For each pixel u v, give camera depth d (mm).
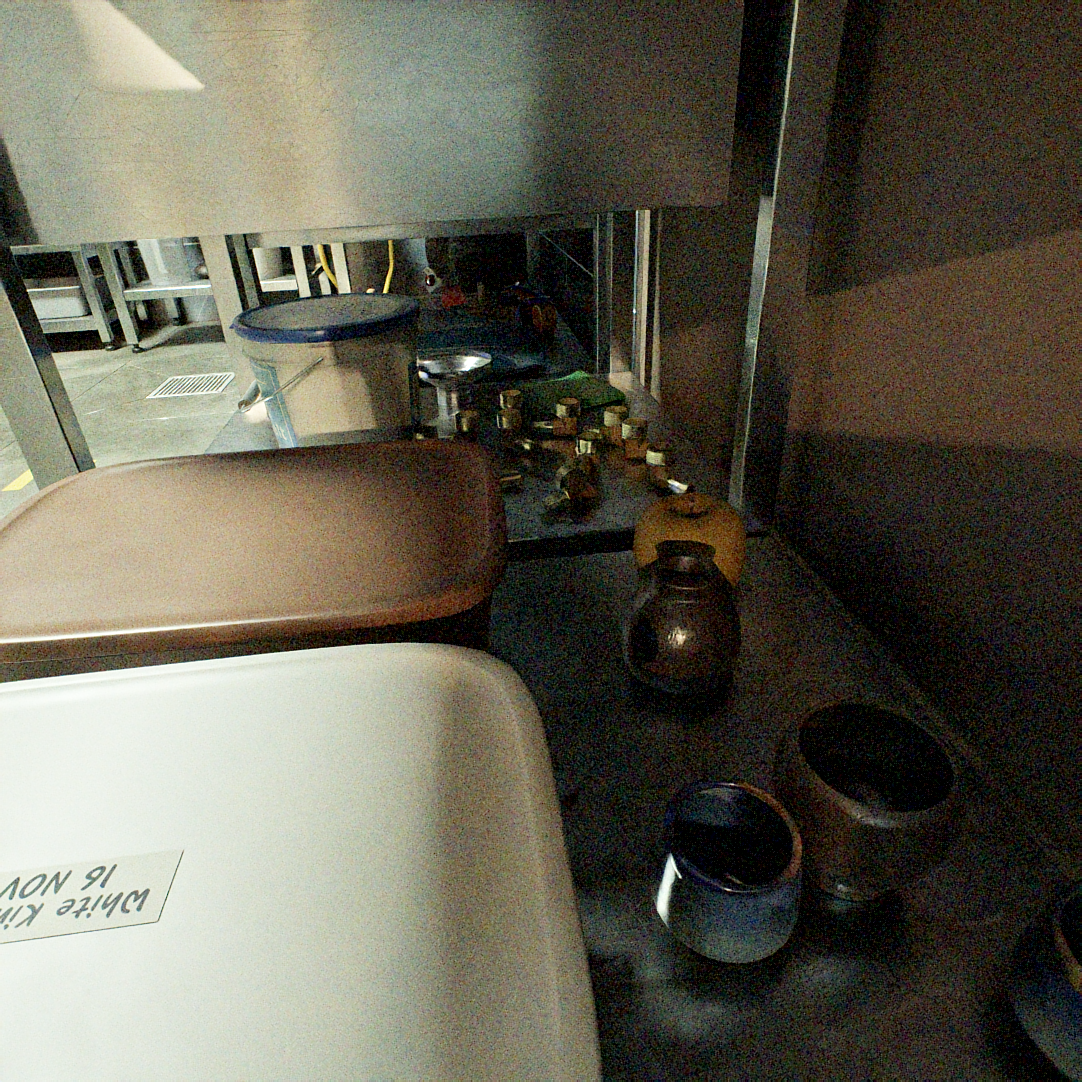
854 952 343
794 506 724
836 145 582
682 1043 312
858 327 577
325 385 796
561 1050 172
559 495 762
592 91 533
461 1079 169
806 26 497
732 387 859
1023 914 356
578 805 427
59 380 574
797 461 708
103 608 356
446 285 1712
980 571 464
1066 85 365
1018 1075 296
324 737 271
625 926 360
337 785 250
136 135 511
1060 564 399
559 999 183
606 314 1201
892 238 521
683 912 322
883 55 510
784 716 484
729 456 891
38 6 469
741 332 815
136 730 279
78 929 206
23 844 234
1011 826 401
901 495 541
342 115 521
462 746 264
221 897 214
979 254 437
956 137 447
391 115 525
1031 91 387
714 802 361
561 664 543
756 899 303
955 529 484
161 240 2575
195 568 387
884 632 583
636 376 1299
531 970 191
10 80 486
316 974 193
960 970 334
